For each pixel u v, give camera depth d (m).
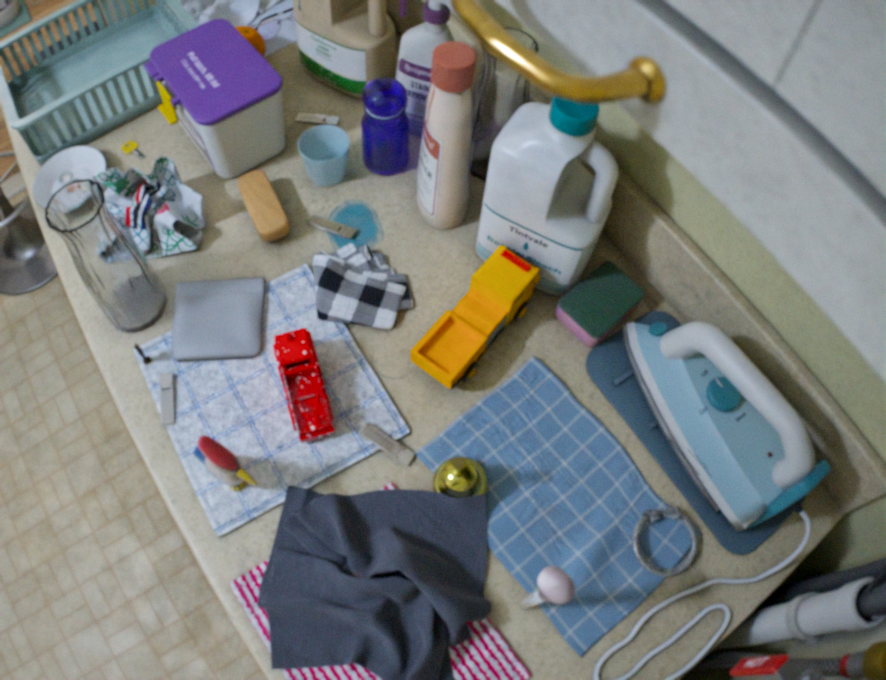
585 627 0.652
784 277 0.657
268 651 0.627
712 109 0.238
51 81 0.965
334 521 0.659
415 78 0.838
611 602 0.664
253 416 0.731
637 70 0.252
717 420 0.675
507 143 0.663
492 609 0.658
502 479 0.718
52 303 1.816
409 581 0.617
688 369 0.699
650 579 0.676
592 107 0.620
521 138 0.657
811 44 0.188
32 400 1.681
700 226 0.731
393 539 0.647
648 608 0.663
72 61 0.987
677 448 0.727
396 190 0.884
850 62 0.179
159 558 1.526
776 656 0.441
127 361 0.757
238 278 0.798
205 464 0.672
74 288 0.797
